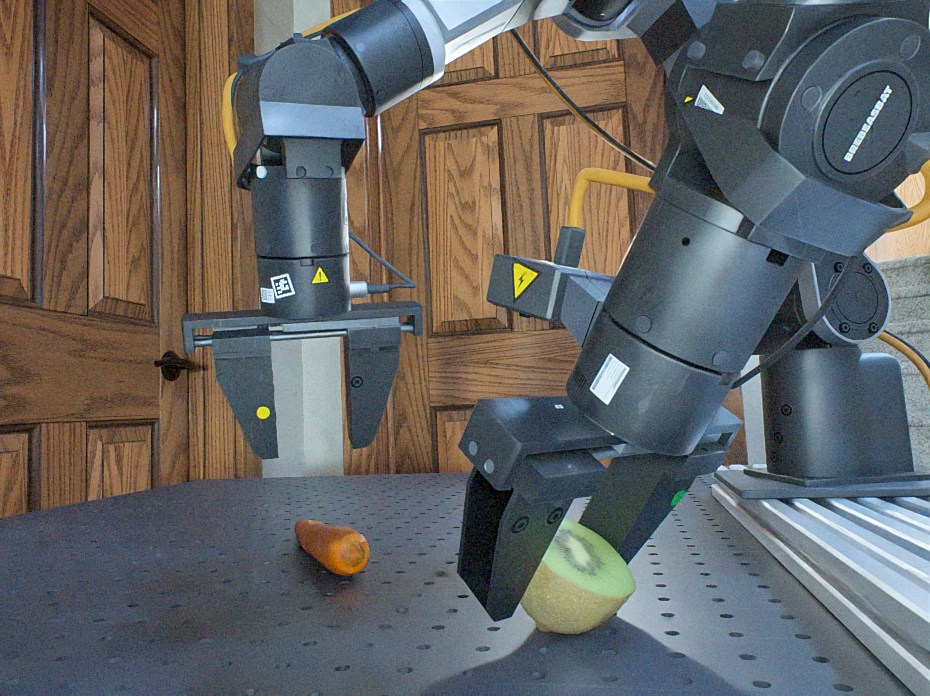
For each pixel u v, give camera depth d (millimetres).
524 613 322
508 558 259
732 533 485
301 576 416
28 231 1134
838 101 199
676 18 480
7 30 1110
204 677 261
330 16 1898
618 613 315
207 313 433
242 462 1489
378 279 1870
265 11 1773
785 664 248
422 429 1871
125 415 1317
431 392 1875
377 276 1863
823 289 453
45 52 1185
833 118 201
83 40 1274
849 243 224
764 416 501
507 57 1908
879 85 199
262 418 438
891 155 212
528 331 1833
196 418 1502
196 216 1544
